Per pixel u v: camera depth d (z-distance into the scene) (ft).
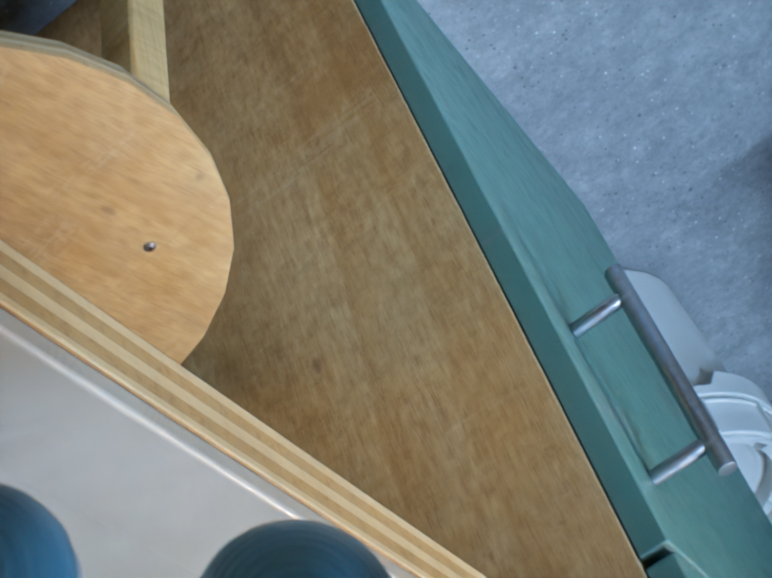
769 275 5.951
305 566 0.294
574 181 5.185
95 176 2.538
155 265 2.731
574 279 3.398
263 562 0.295
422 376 2.804
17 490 0.283
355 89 3.270
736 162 5.395
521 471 2.592
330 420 2.872
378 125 3.180
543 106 4.881
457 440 2.694
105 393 0.794
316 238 3.120
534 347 2.709
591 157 5.127
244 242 3.229
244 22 3.589
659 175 5.308
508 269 2.824
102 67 2.406
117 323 0.861
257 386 3.013
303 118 3.316
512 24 4.590
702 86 5.057
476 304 2.816
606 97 4.946
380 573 0.304
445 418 2.731
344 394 2.883
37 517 0.277
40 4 3.998
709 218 5.571
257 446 0.938
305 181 3.218
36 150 2.458
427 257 2.935
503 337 2.747
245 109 3.435
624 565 2.406
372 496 2.735
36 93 2.379
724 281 5.881
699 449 2.592
